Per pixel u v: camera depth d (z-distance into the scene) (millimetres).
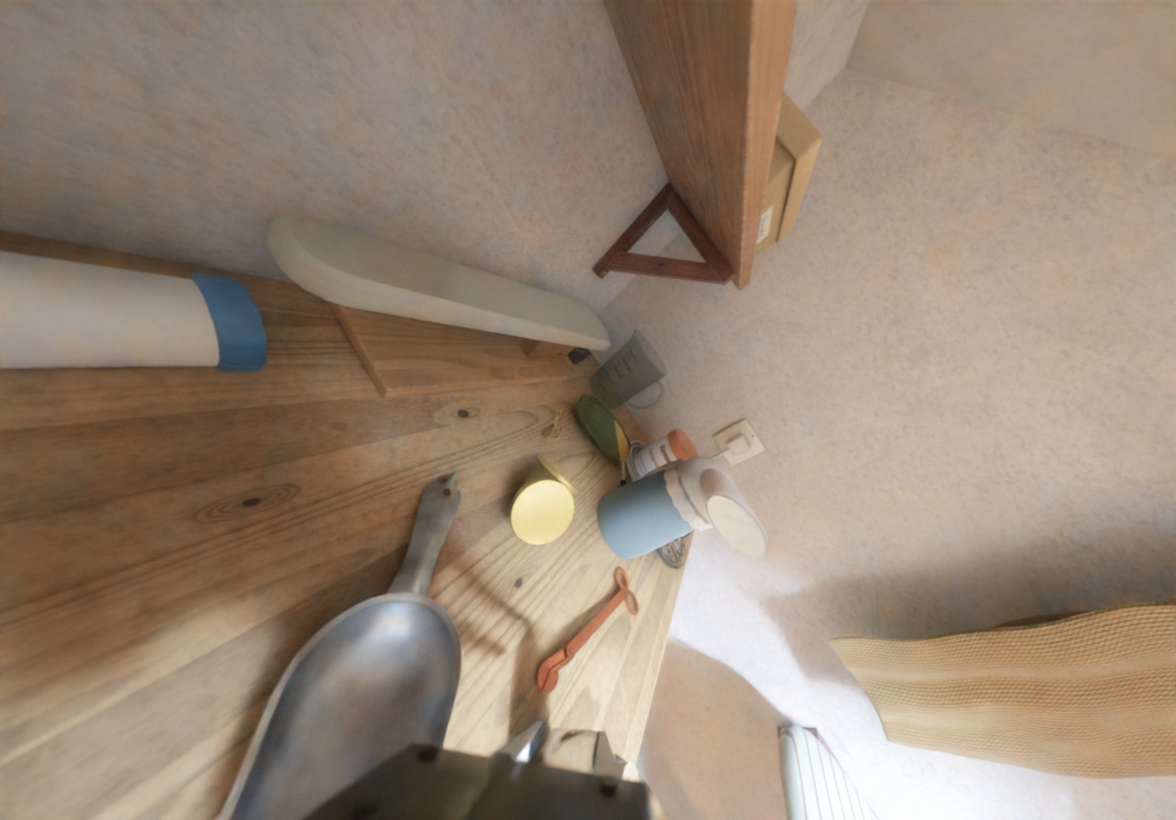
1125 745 378
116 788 110
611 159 348
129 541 138
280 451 196
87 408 149
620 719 277
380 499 225
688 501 330
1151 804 449
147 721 120
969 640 428
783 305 537
